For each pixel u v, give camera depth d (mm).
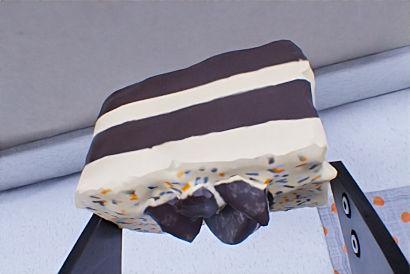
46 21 269
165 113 100
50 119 356
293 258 323
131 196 96
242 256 331
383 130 382
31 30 272
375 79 381
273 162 85
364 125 390
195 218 106
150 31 295
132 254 348
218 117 93
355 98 402
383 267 83
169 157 89
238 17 302
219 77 102
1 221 392
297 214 345
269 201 103
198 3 283
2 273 356
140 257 345
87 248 109
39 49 288
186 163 88
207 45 319
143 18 284
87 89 333
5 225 388
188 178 91
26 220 388
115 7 272
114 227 131
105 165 95
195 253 339
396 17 336
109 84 334
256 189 93
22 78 308
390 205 334
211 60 106
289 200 129
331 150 379
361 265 104
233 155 86
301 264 319
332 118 401
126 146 97
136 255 347
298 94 91
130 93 110
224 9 292
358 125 391
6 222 390
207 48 322
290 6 303
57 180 412
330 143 384
